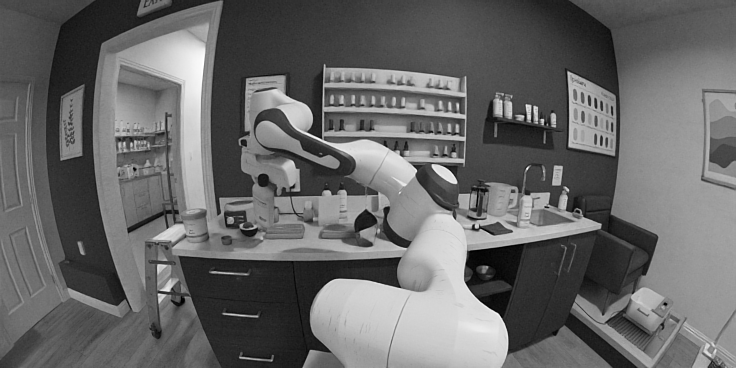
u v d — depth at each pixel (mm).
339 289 284
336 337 248
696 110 627
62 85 749
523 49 1257
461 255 379
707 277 520
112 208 1143
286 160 670
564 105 1385
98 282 1046
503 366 1111
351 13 1095
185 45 1909
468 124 1318
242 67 1081
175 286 1464
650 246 1074
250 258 781
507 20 1199
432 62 1214
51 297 732
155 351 975
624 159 1526
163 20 888
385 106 1229
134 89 3032
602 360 874
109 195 1112
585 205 1460
